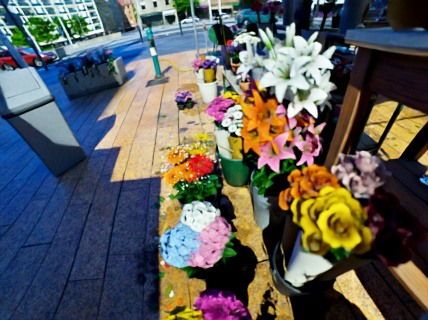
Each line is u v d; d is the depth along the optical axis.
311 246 0.323
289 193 0.429
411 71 0.352
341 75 0.785
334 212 0.298
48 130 1.255
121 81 3.199
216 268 0.594
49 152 1.318
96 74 3.007
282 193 0.448
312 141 0.549
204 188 0.895
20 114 1.083
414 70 0.347
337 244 0.265
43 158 1.297
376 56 0.420
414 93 0.355
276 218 0.848
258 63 0.462
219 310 0.366
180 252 0.512
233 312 0.375
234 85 1.704
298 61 0.397
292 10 1.583
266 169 0.721
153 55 2.984
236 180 1.135
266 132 0.502
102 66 2.943
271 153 0.573
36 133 1.198
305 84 0.390
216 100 0.902
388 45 0.353
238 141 0.916
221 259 0.632
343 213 0.293
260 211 0.846
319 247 0.314
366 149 1.153
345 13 0.979
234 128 0.847
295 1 1.390
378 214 0.297
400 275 0.459
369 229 0.289
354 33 0.424
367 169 0.338
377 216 0.289
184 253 0.511
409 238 0.268
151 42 2.834
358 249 0.267
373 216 0.299
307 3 0.877
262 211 0.833
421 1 0.376
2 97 1.026
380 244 0.278
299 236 0.404
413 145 0.771
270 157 0.536
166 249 0.606
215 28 2.638
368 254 0.312
